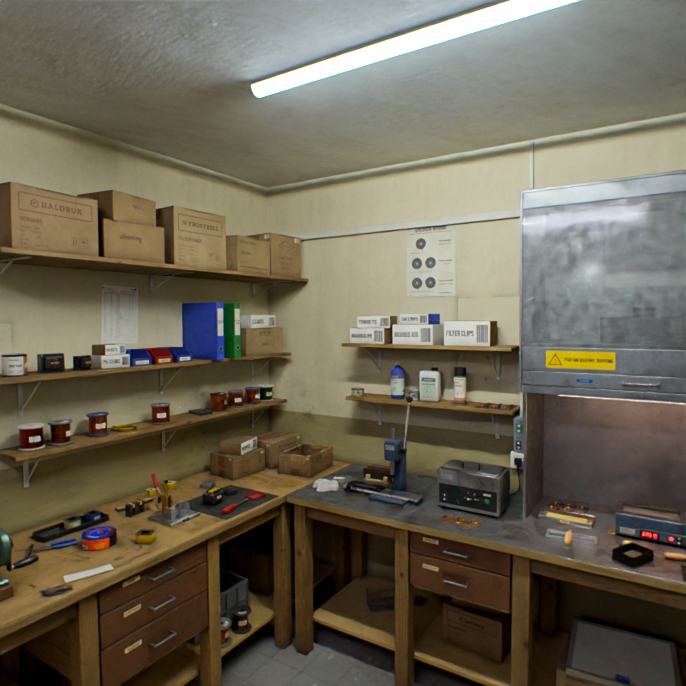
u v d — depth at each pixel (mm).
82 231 2117
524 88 2055
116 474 2655
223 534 2400
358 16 1558
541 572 2078
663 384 1959
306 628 2722
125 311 2681
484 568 2189
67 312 2424
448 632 2553
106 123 2395
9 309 2208
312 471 3021
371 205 3172
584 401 2559
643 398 1998
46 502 2354
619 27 1618
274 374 3634
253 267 2982
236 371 3385
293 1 1481
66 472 2431
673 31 1639
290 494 2726
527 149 2670
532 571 2097
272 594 3026
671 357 1944
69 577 1842
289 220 3514
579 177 2544
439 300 2959
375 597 2987
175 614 2150
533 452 2472
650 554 1939
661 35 1663
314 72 1838
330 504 2576
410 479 2968
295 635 2906
